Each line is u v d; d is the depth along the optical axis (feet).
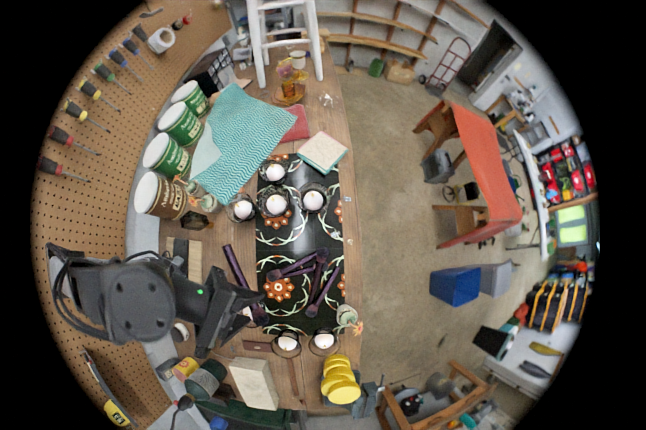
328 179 1.523
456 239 3.259
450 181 4.623
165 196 1.151
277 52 1.902
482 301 4.004
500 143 5.052
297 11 2.294
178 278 0.463
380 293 4.200
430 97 5.235
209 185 1.521
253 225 1.478
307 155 1.491
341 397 0.807
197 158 1.545
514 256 4.176
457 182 4.623
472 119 2.433
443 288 3.460
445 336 3.904
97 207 0.539
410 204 4.512
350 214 1.484
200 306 0.478
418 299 4.145
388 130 4.856
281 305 1.381
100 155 0.464
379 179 4.610
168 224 1.488
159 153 1.041
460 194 4.563
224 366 1.273
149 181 1.004
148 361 0.722
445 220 4.444
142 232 1.215
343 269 1.420
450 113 2.758
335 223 1.471
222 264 1.433
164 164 1.166
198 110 1.512
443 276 3.536
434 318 4.033
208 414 0.957
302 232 1.463
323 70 1.774
